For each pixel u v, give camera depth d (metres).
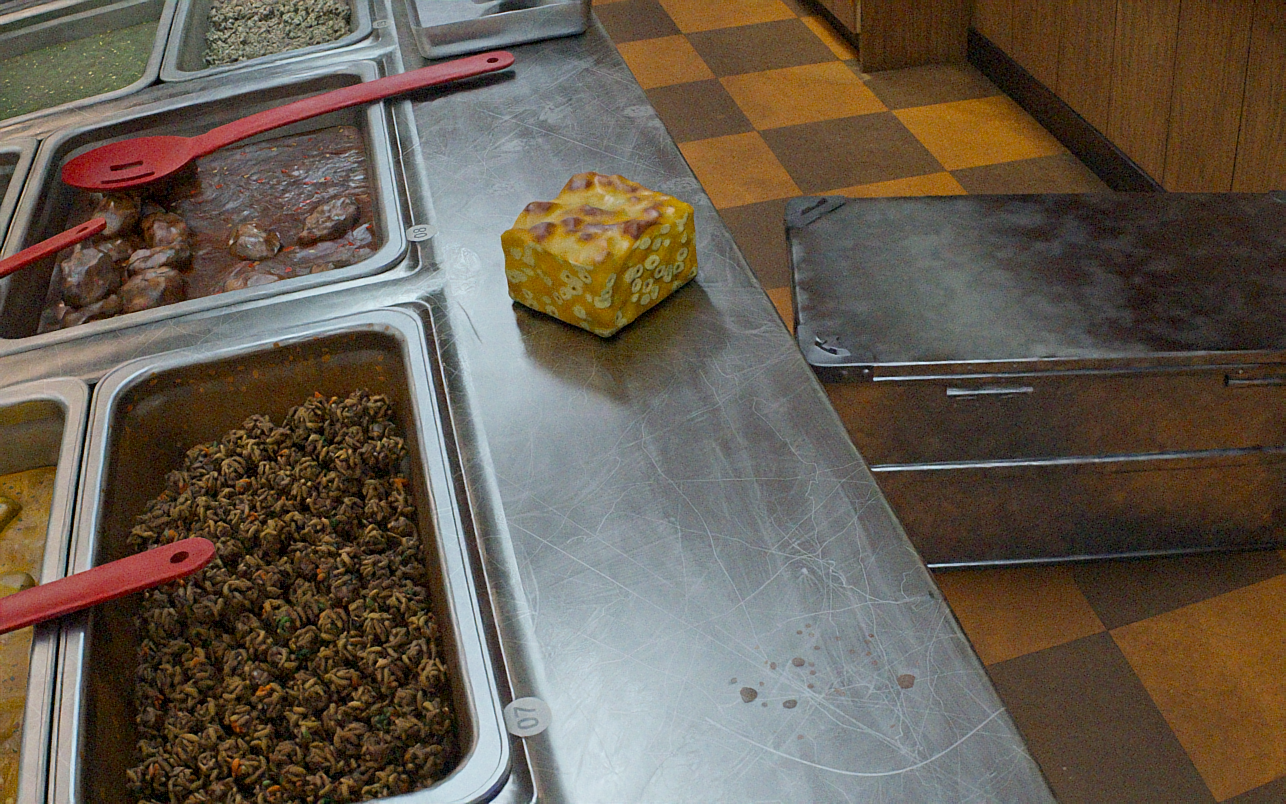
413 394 0.627
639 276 0.656
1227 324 1.584
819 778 0.441
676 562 0.530
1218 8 2.060
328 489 0.629
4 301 0.737
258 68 0.990
